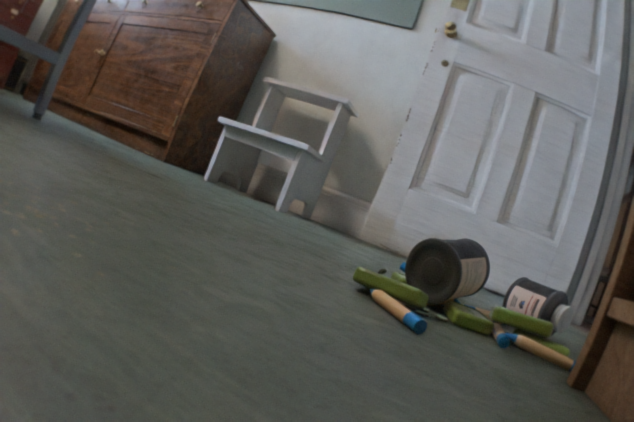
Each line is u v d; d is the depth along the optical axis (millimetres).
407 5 1819
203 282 278
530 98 1451
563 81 1419
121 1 1862
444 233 1491
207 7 1655
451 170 1513
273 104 1800
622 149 1360
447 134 1529
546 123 1433
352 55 1886
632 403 219
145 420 103
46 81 1006
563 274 1358
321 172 1698
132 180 649
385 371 238
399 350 296
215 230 518
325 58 1923
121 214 367
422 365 276
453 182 1507
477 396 239
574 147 1399
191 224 486
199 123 1735
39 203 262
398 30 1837
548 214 1403
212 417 123
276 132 1947
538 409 240
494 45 1504
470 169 1495
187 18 1680
